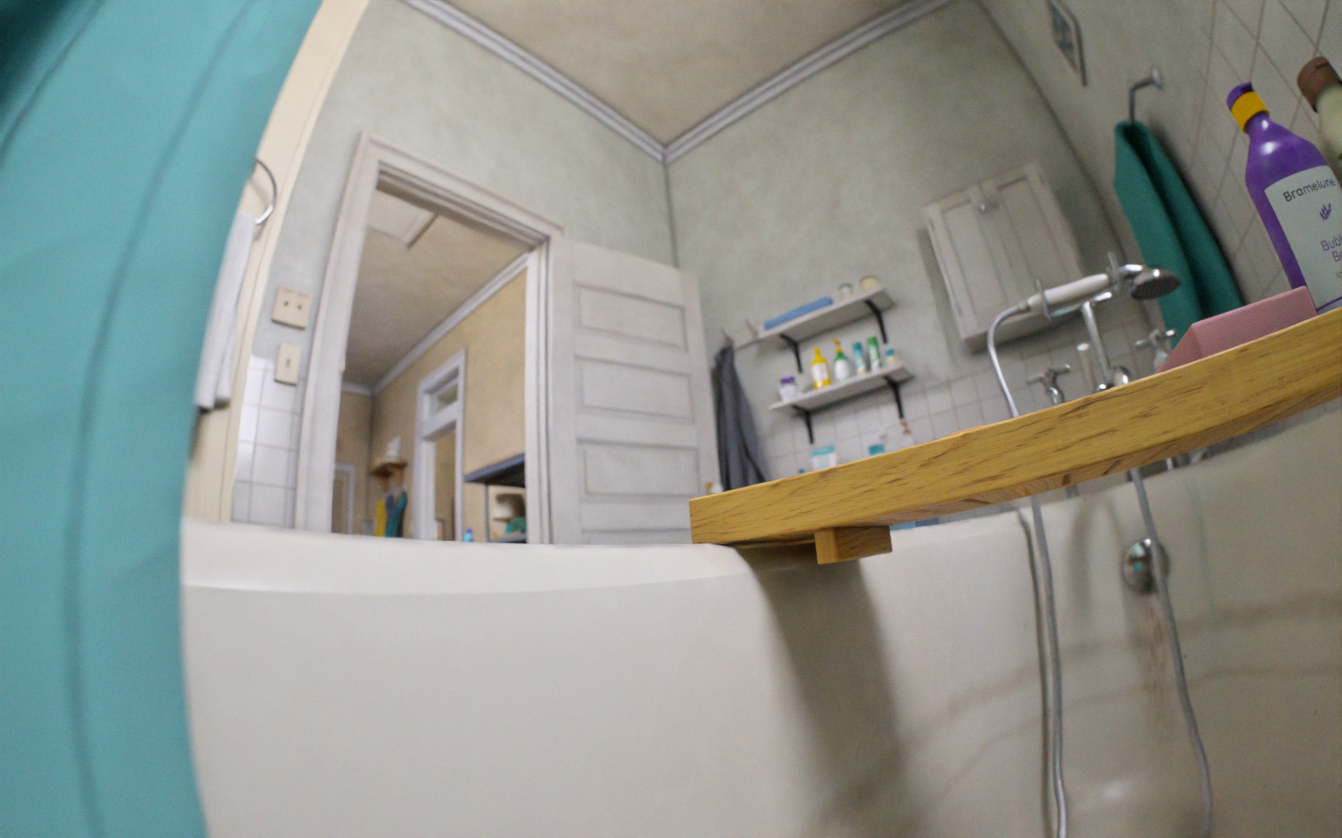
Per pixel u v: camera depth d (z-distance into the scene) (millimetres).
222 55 82
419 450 5192
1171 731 420
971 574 594
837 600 410
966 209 1836
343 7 974
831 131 2546
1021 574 615
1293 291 157
